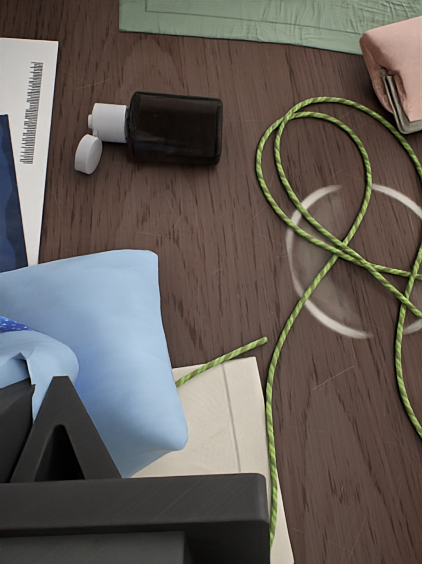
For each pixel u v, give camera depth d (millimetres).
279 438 262
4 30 325
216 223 298
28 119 302
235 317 281
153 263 267
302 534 248
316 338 283
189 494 69
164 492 70
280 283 291
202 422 258
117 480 72
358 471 261
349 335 286
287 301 288
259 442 258
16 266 270
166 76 329
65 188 294
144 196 298
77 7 338
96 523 67
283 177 311
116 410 204
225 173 310
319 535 249
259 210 305
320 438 265
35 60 317
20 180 288
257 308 284
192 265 288
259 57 344
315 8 364
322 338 283
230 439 256
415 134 339
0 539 68
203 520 66
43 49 320
